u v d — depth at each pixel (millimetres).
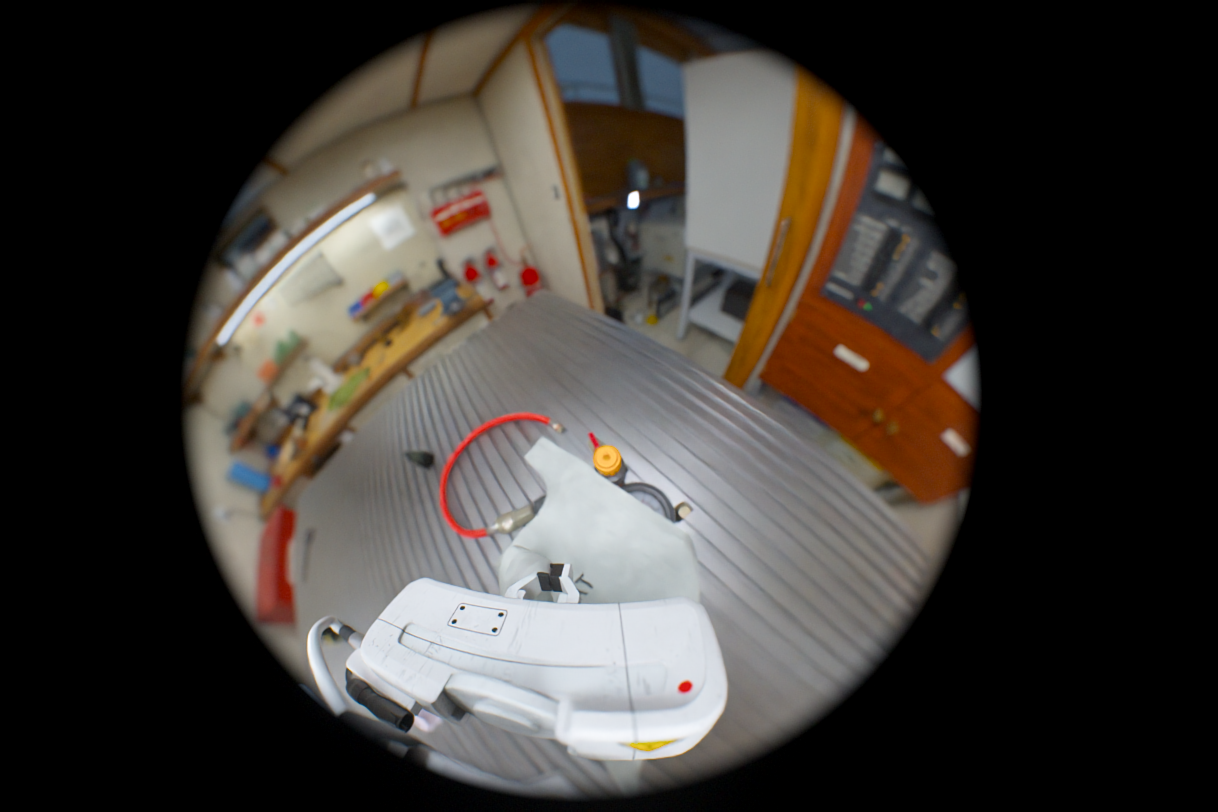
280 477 536
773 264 428
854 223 175
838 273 263
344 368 975
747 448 299
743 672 120
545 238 1216
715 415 354
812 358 423
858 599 111
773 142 368
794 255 373
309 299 641
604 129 1055
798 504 225
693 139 580
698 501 276
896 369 223
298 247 439
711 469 303
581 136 1023
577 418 407
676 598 90
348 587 253
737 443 309
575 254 1131
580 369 493
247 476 418
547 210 1003
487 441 416
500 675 53
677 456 323
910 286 136
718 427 333
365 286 851
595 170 1287
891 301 186
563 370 503
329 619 52
